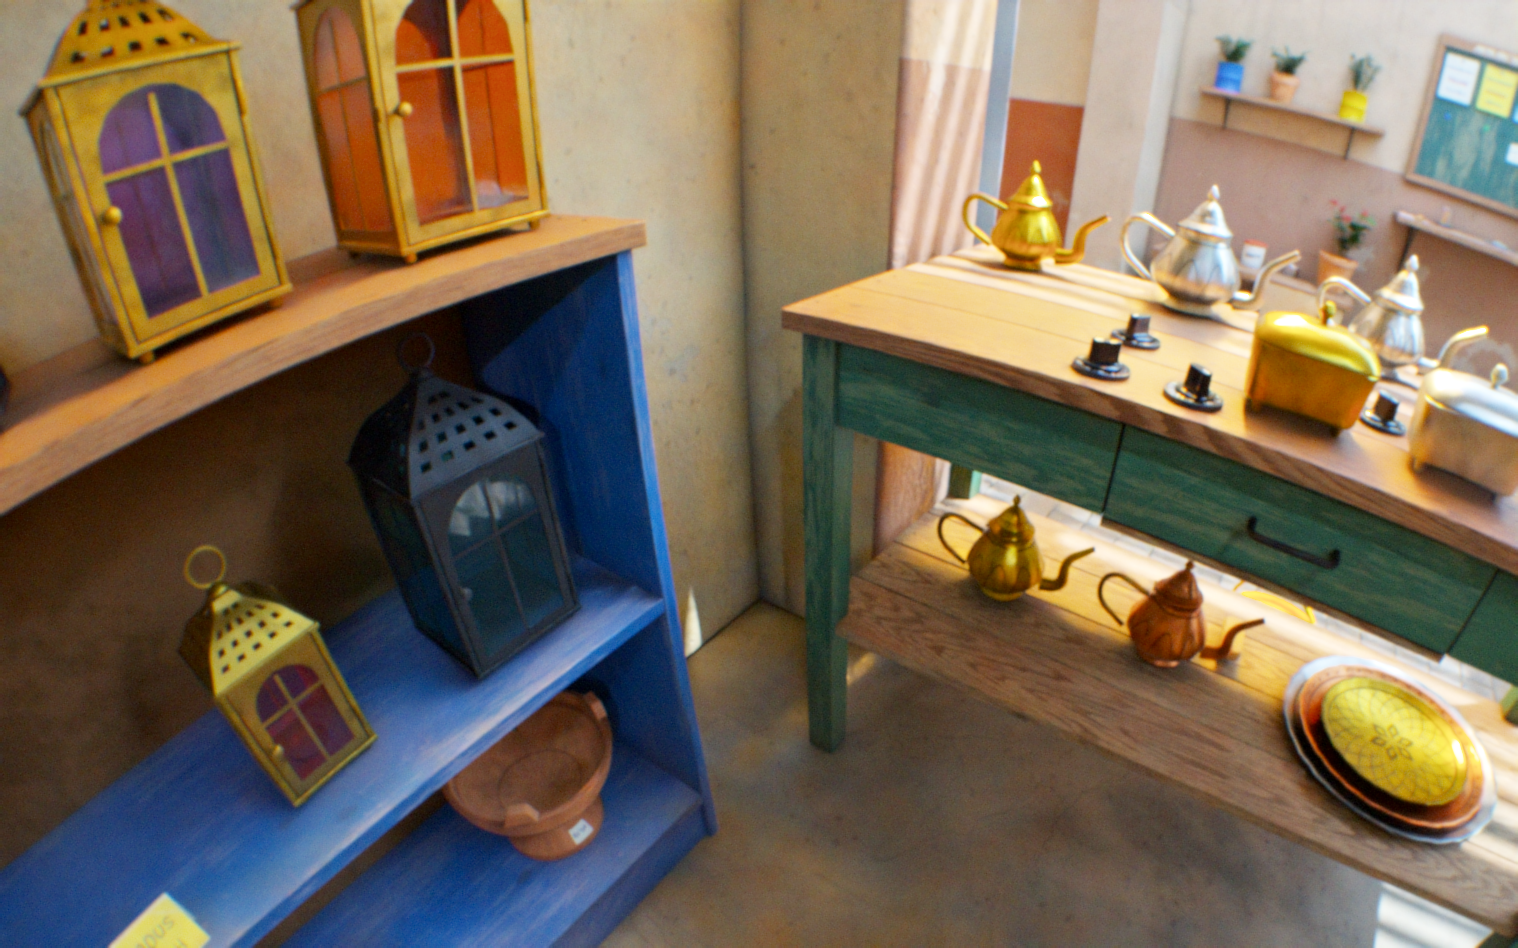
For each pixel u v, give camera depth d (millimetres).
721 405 1271
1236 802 901
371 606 795
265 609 501
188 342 368
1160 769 940
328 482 696
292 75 473
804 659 1499
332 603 752
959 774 1297
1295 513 654
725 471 1358
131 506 503
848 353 838
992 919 1080
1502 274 2547
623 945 1002
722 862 1129
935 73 897
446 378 782
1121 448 721
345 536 739
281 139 497
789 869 1129
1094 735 982
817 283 1114
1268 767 948
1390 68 2339
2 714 425
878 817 1217
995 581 1140
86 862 473
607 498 790
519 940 871
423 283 434
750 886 1100
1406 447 662
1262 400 654
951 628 1137
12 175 307
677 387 1157
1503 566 538
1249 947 1043
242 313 412
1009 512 1117
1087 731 988
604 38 742
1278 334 612
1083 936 1061
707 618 1492
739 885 1100
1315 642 1165
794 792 1245
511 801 952
